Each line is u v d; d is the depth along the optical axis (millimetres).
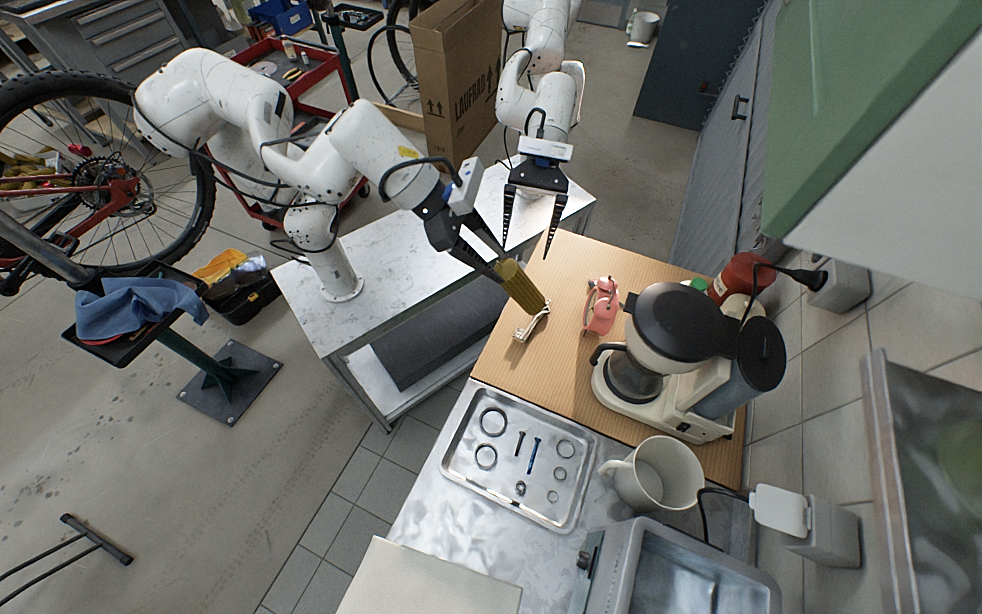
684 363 606
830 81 324
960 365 440
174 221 2372
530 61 767
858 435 540
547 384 866
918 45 210
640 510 704
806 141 306
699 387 650
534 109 657
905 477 281
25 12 1920
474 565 676
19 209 2370
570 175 2682
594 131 2985
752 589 478
